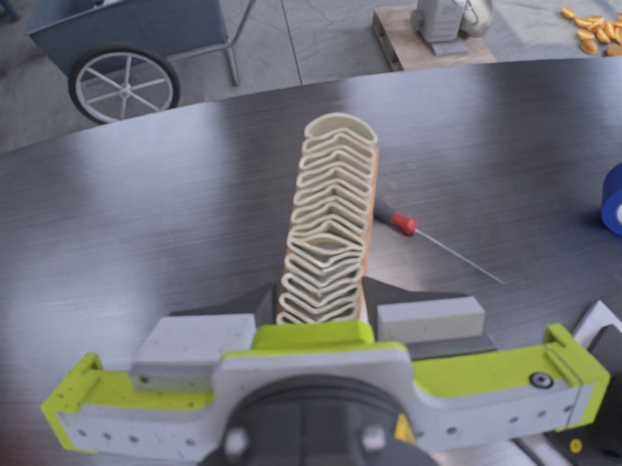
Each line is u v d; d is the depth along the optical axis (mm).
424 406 95
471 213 429
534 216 422
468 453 313
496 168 456
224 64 1893
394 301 141
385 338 126
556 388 95
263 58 1896
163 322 134
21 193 479
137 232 439
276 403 83
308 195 194
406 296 145
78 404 103
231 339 121
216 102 532
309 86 536
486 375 106
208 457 71
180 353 115
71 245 435
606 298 370
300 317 178
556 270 390
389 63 1832
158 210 451
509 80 530
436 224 424
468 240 413
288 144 487
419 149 474
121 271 416
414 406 95
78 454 322
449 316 123
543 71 540
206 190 461
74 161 498
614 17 2058
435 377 109
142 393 111
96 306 398
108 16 1233
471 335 125
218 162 480
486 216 426
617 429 245
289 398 83
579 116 494
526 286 384
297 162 473
